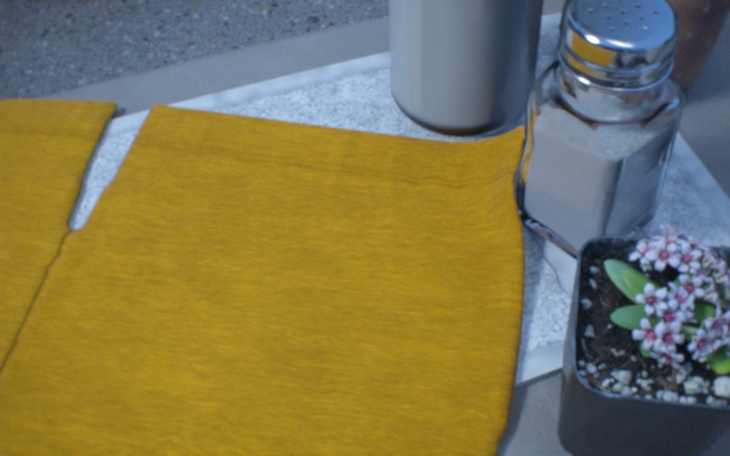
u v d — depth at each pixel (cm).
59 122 41.4
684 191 37.9
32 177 39.3
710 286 26.8
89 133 40.8
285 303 34.5
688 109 41.5
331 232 36.7
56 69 130.4
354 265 35.6
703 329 27.5
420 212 37.2
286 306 34.4
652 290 26.4
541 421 31.9
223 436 30.9
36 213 37.9
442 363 32.7
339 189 38.1
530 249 36.3
